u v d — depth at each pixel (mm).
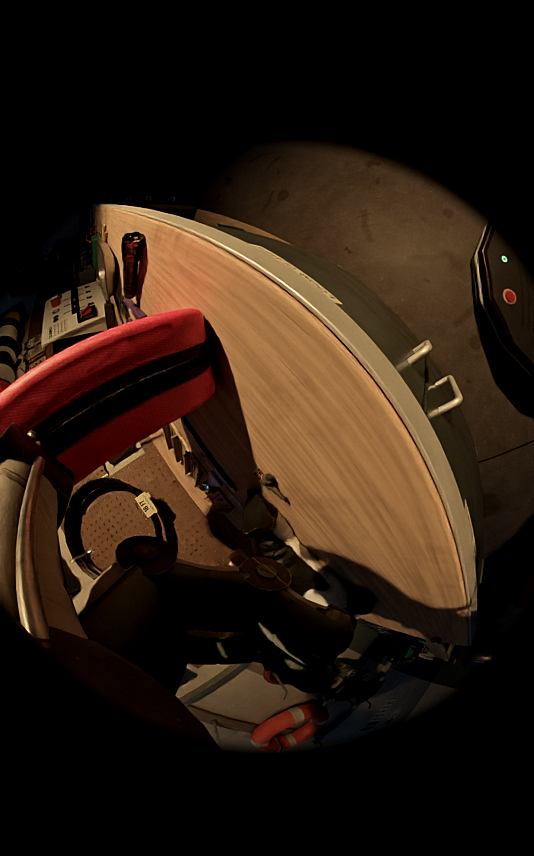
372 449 98
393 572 139
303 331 87
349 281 302
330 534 185
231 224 555
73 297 456
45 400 51
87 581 344
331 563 231
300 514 207
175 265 113
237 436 209
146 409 109
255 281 84
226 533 637
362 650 632
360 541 153
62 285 521
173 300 149
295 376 109
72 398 65
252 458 213
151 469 604
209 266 94
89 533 411
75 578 320
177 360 109
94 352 66
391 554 129
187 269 108
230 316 114
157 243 105
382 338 167
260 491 253
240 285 92
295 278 89
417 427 79
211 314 125
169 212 467
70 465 76
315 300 82
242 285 91
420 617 142
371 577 175
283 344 101
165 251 107
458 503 88
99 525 442
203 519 627
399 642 449
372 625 589
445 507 77
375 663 607
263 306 92
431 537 90
